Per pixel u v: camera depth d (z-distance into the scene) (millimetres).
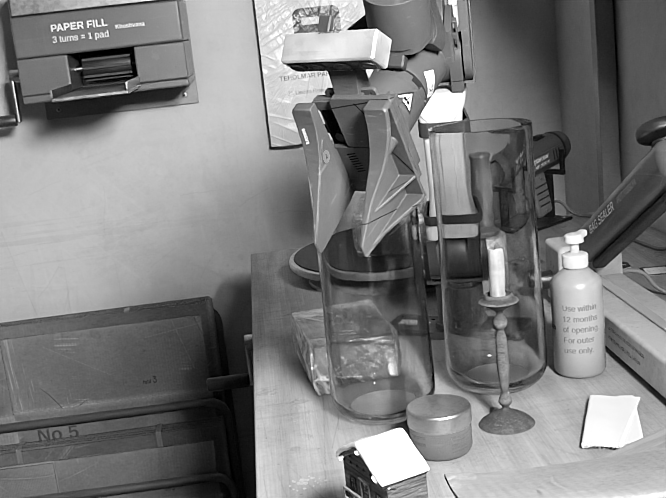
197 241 2340
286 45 833
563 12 2241
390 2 841
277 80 2235
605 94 1956
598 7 1918
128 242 2326
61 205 2294
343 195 891
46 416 2240
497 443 1022
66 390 2232
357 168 887
